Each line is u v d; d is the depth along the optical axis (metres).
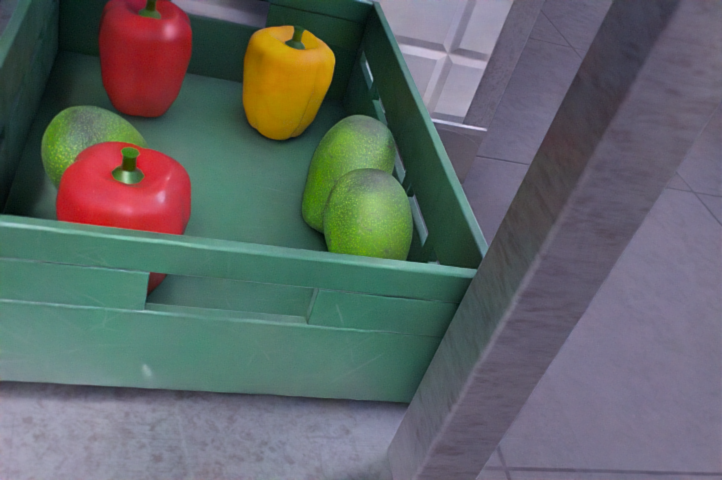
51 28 0.638
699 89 0.270
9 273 0.363
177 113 0.665
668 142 0.284
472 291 0.369
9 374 0.408
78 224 0.357
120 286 0.379
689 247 1.192
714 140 1.595
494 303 0.346
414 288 0.414
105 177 0.422
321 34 0.725
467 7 0.958
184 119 0.661
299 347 0.431
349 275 0.400
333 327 0.426
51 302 0.379
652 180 0.296
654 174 0.294
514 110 1.417
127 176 0.429
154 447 0.412
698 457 0.822
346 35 0.730
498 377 0.364
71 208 0.413
